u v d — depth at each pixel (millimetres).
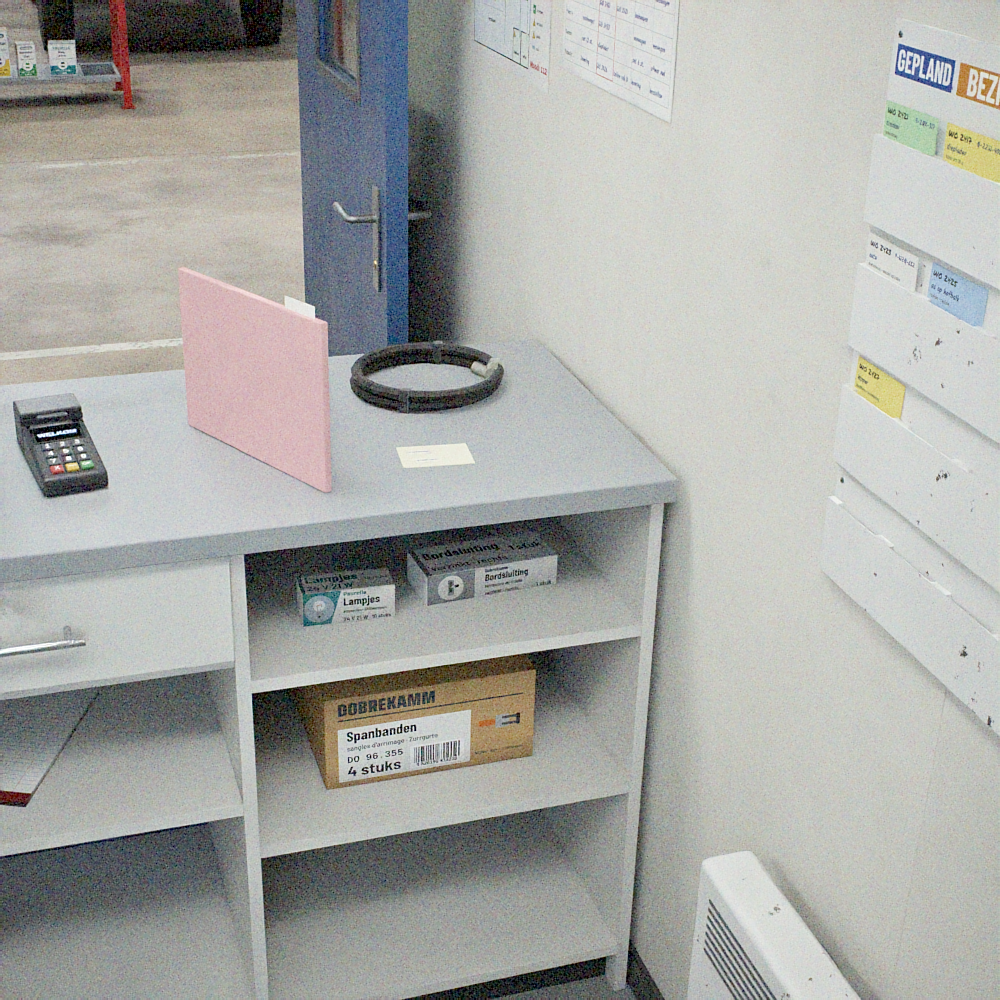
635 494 2068
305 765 2360
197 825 2728
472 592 2273
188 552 1899
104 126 8450
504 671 2321
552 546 2437
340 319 3316
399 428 2216
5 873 2596
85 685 1982
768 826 1978
